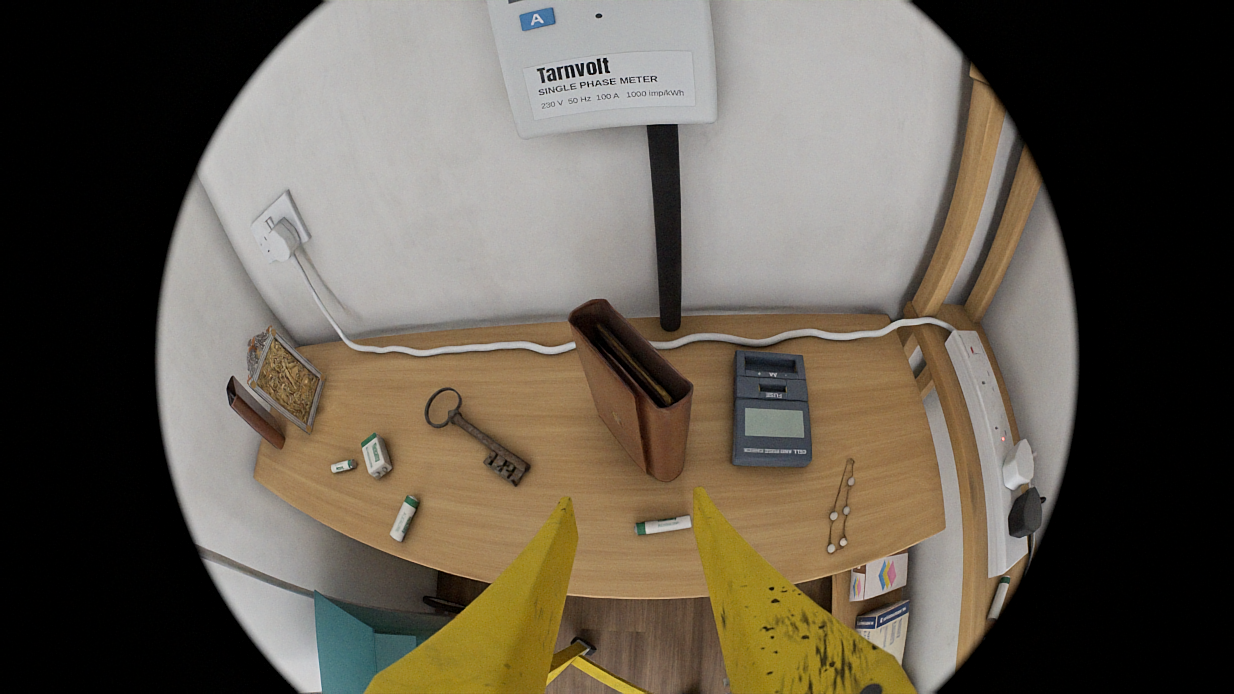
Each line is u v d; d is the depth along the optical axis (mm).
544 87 171
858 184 254
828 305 389
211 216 192
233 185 186
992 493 162
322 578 424
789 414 292
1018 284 195
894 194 250
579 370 369
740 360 332
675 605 802
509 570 77
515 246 348
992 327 275
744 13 145
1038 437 148
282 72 106
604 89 173
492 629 54
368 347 420
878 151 218
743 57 182
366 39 130
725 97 215
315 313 428
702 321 388
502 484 305
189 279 171
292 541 379
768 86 199
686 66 156
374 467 303
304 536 422
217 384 259
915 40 93
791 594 56
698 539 109
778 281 368
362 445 320
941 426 420
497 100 221
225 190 183
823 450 285
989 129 95
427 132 236
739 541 82
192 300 185
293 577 335
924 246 288
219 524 188
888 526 226
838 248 320
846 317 369
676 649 718
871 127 200
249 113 119
